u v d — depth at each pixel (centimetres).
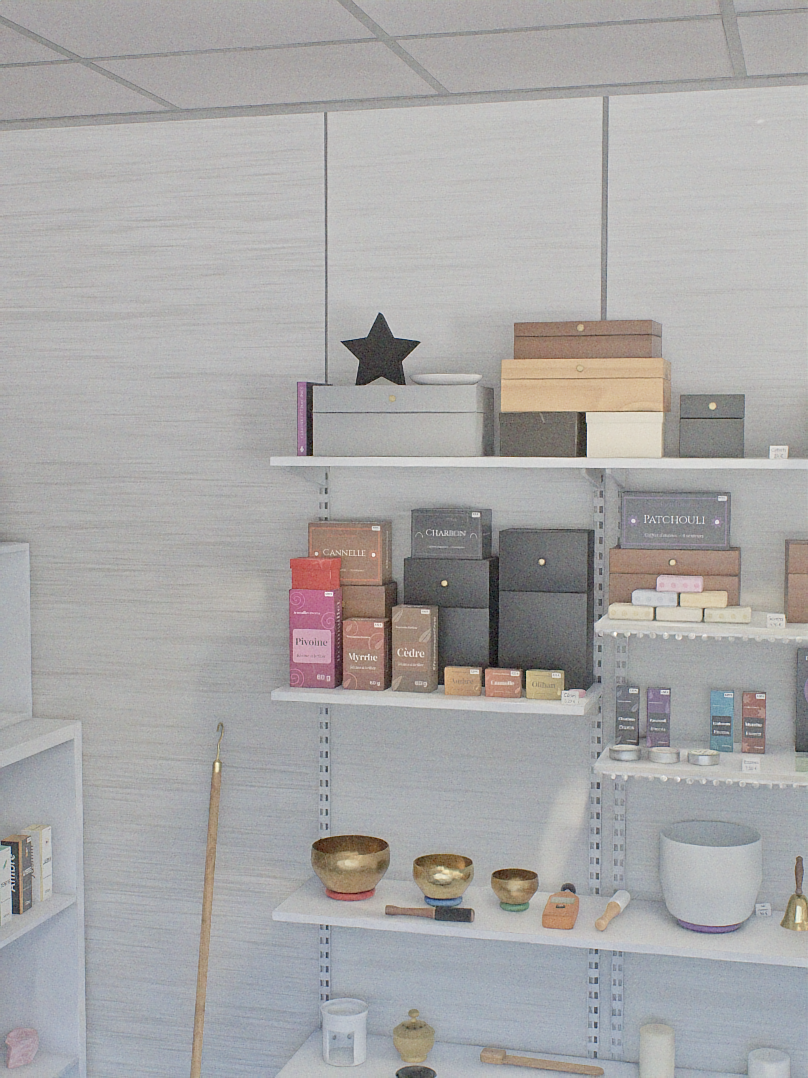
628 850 317.1
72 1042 345.0
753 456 305.2
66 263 342.0
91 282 340.7
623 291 309.9
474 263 317.6
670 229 306.6
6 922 322.3
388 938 332.3
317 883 327.0
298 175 326.4
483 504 320.4
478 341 318.4
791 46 276.6
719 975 313.8
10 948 347.6
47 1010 346.1
